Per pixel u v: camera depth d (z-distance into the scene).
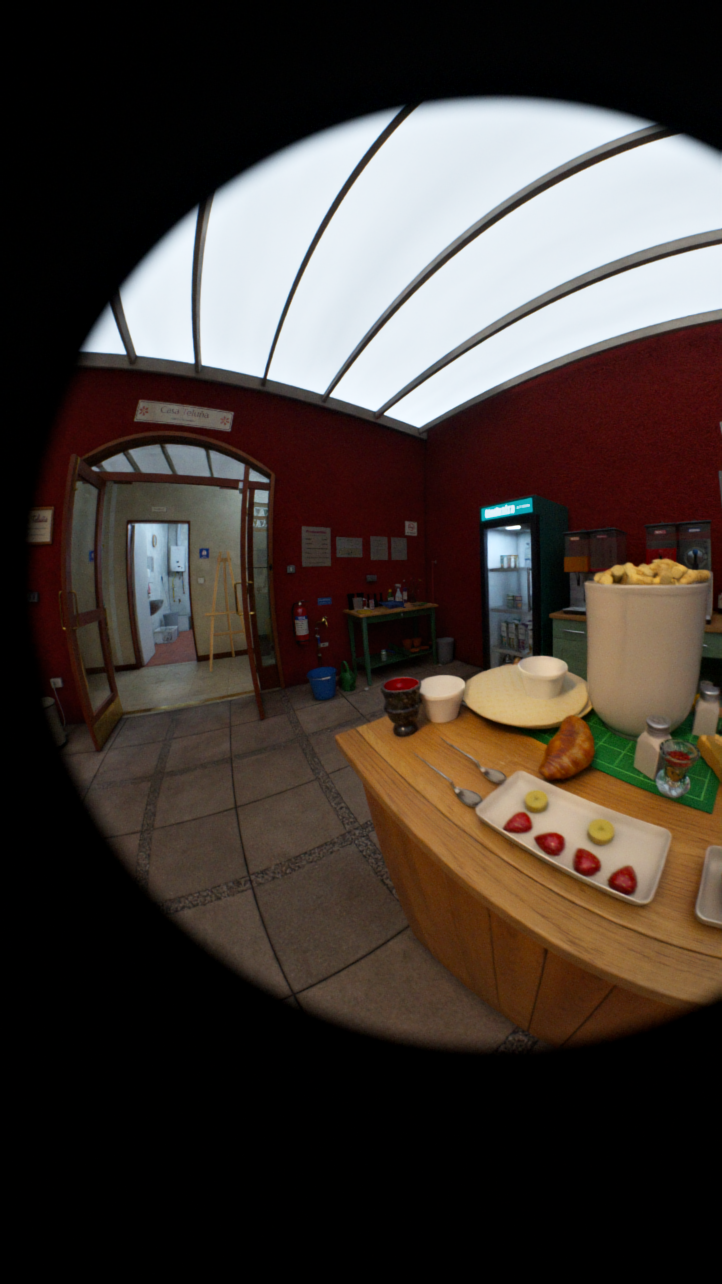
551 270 1.284
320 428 2.697
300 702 2.186
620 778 0.364
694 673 0.410
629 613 0.421
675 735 0.451
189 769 1.009
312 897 0.585
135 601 2.182
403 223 0.905
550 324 1.805
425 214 0.865
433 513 3.786
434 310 1.657
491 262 1.242
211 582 2.992
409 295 1.401
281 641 2.453
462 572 3.423
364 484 3.182
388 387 2.681
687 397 1.686
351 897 0.632
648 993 0.077
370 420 3.144
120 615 1.928
